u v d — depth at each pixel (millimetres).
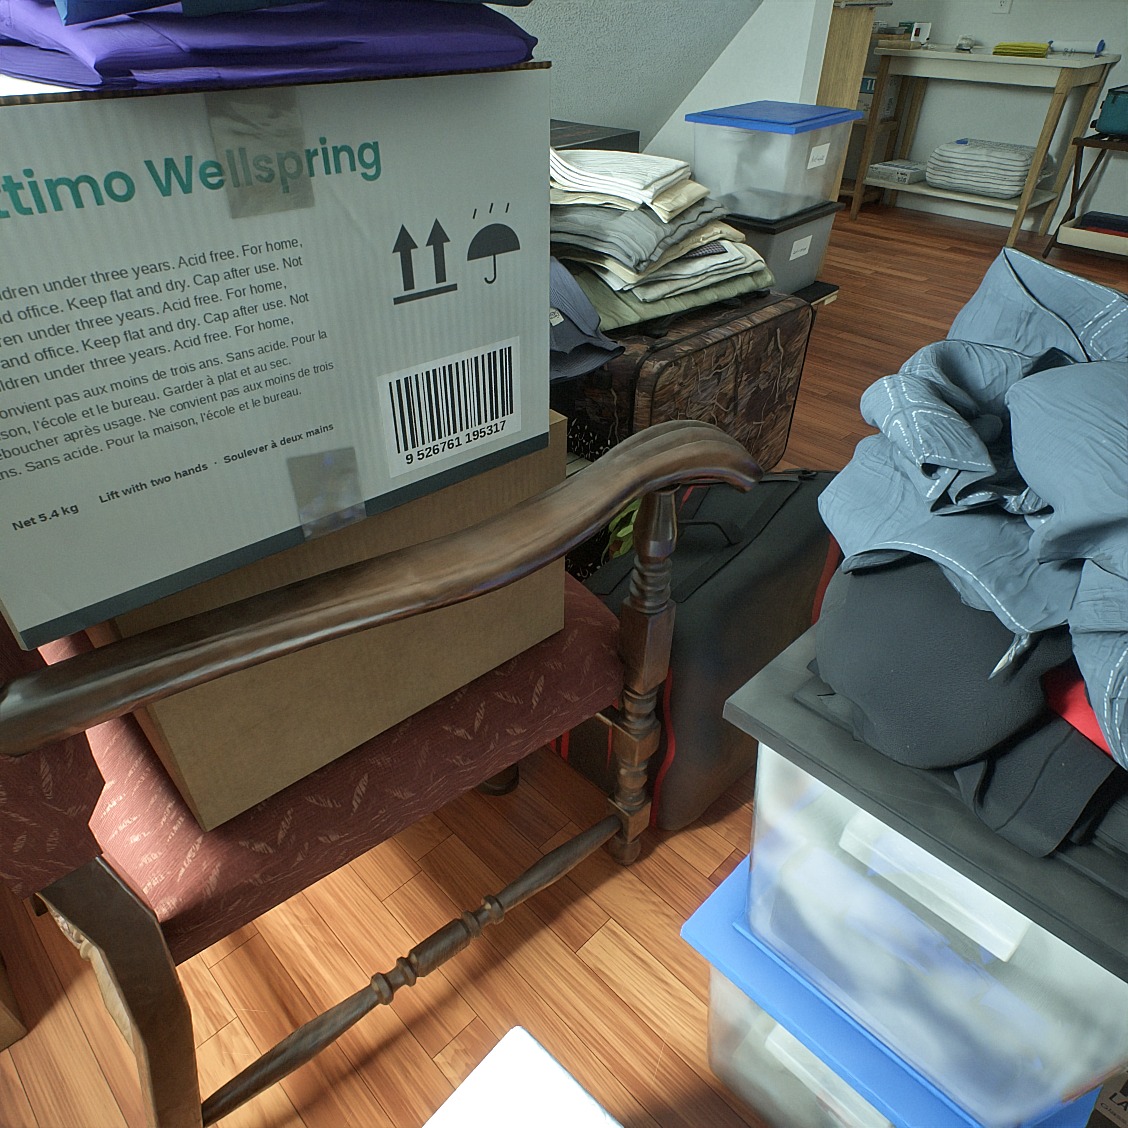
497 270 548
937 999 619
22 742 459
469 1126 633
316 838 702
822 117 2376
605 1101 893
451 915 1068
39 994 981
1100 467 384
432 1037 945
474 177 504
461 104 475
